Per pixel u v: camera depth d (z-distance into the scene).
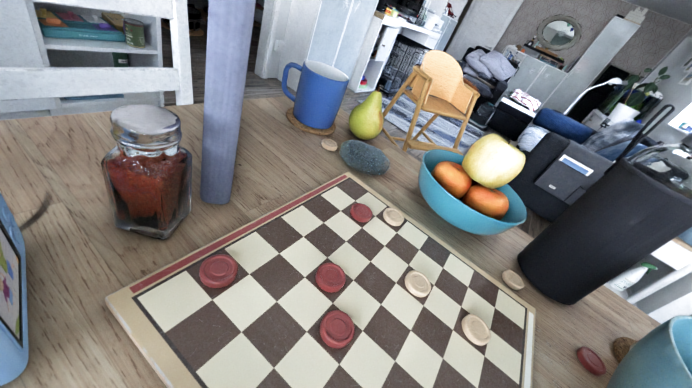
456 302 0.295
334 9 2.296
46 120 0.298
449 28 4.426
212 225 0.273
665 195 0.274
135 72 0.580
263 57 2.426
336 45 2.583
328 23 2.338
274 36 2.346
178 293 0.205
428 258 0.333
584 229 0.328
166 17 0.579
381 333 0.238
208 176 0.272
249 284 0.229
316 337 0.216
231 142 0.255
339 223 0.323
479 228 0.374
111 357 0.173
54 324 0.175
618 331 0.374
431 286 0.300
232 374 0.179
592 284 0.340
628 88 3.346
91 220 0.234
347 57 2.823
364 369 0.211
